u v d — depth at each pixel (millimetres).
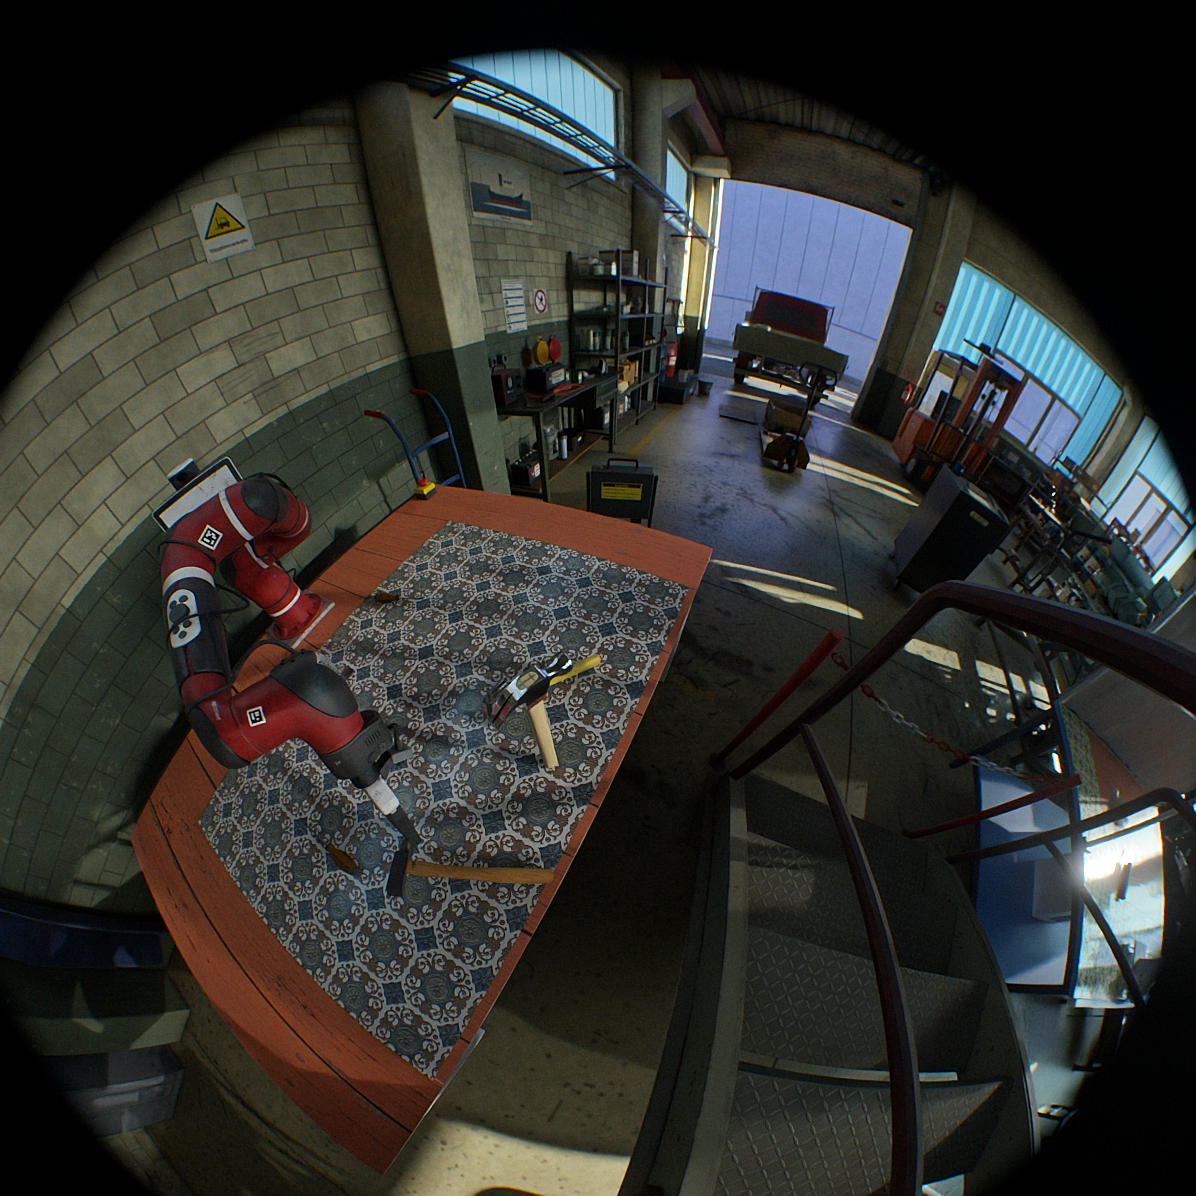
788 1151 282
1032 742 1366
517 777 696
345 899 570
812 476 3035
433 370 1374
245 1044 375
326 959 505
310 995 463
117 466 456
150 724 892
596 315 2118
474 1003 482
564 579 977
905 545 1965
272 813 656
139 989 650
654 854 1339
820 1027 538
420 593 983
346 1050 414
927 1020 465
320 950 513
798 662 1776
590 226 1589
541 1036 994
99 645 614
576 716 759
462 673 828
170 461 638
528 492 2438
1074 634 118
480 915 564
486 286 1381
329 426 1189
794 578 2129
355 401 1230
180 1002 817
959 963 605
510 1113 818
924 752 1449
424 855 620
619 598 931
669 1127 393
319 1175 503
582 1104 840
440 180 489
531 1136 762
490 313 1557
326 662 370
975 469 2428
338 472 1370
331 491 1389
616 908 1241
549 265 1626
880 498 2921
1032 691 1574
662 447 3237
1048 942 591
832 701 634
